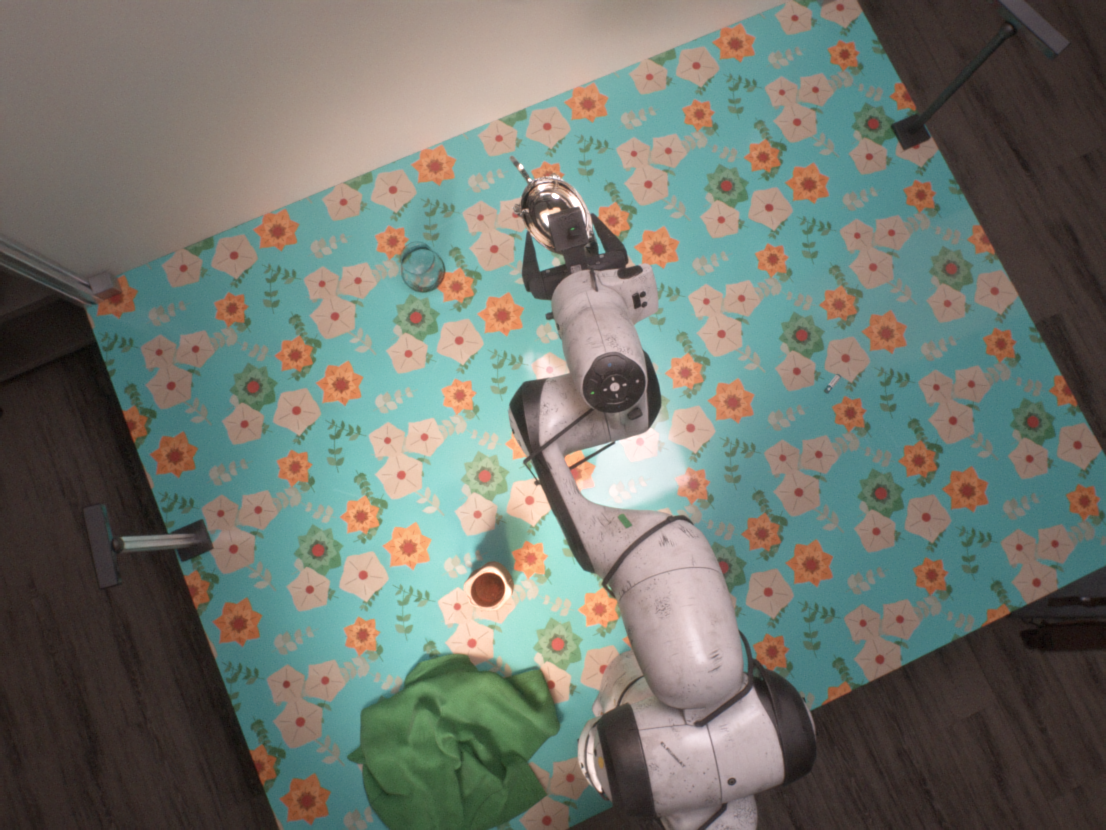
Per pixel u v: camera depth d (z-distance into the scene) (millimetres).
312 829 1324
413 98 1330
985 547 1413
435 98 1359
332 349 1447
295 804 1329
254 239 1475
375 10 1088
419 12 1131
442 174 1501
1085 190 2311
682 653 668
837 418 1443
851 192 1509
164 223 1364
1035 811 2051
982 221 2291
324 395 1434
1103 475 1436
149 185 1244
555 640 1377
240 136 1226
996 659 2107
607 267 951
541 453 848
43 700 2051
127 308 1452
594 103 1527
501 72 1370
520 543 1400
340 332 1452
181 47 999
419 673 1351
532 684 1353
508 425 1431
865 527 1415
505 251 1480
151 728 2045
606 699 1300
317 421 1427
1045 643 2063
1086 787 2062
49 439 2152
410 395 1436
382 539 1397
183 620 2087
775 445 1434
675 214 1497
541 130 1517
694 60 1545
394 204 1490
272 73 1120
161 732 2044
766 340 1463
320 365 1442
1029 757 2071
